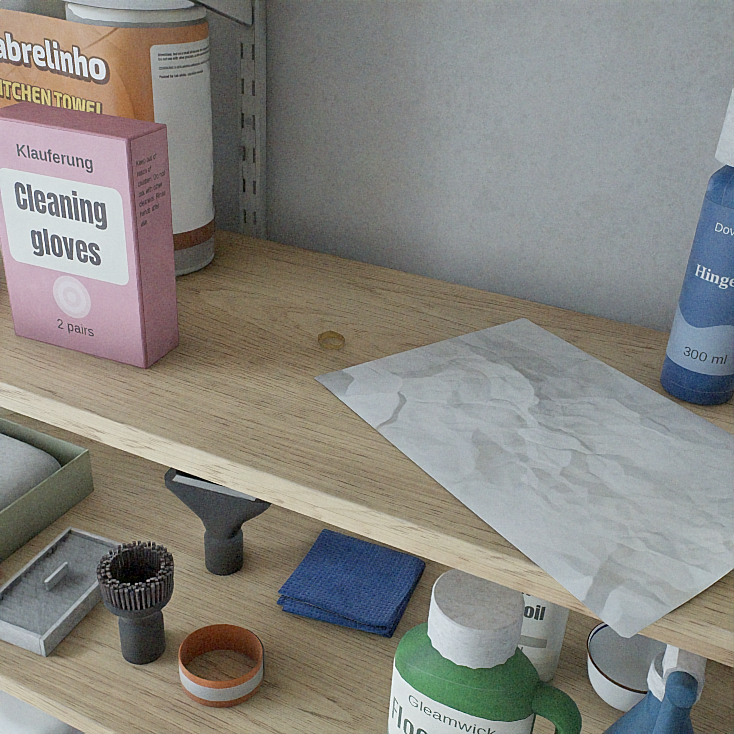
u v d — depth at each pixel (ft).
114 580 2.509
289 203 2.861
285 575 3.055
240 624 2.844
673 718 1.759
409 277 2.677
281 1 2.575
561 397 2.078
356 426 1.928
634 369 2.229
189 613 2.875
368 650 2.776
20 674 2.623
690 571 1.556
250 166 2.807
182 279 2.575
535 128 2.407
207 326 2.316
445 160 2.561
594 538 1.627
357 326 2.363
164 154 1.962
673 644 1.498
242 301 2.464
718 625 1.453
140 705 2.548
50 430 3.763
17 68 2.447
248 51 2.637
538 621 2.548
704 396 2.065
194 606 2.904
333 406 1.996
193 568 3.062
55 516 3.237
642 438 1.938
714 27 2.115
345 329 2.343
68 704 2.538
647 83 2.234
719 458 1.884
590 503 1.721
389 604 2.894
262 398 2.011
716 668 2.786
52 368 2.081
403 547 1.678
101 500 3.365
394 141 2.606
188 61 2.324
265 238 2.941
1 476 3.133
